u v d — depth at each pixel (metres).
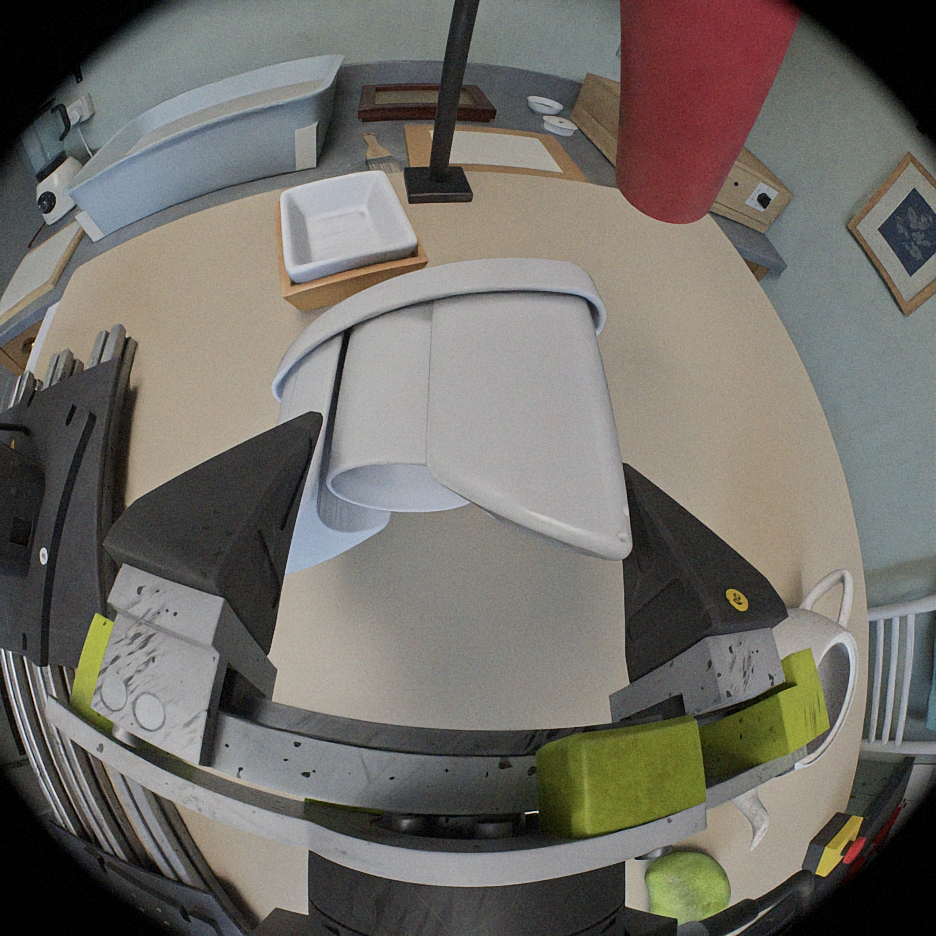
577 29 0.469
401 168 0.477
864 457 0.537
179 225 0.265
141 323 0.226
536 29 0.480
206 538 0.051
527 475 0.091
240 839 0.125
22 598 0.105
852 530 0.276
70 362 0.183
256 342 0.235
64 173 0.288
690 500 0.248
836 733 0.126
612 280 0.305
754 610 0.061
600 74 0.616
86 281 0.230
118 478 0.188
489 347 0.105
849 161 0.316
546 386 0.100
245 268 0.255
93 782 0.090
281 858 0.127
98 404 0.166
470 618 0.204
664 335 0.294
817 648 0.144
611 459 0.094
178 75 0.335
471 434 0.096
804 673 0.055
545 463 0.092
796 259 0.612
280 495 0.072
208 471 0.065
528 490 0.090
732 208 0.582
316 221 0.251
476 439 0.095
